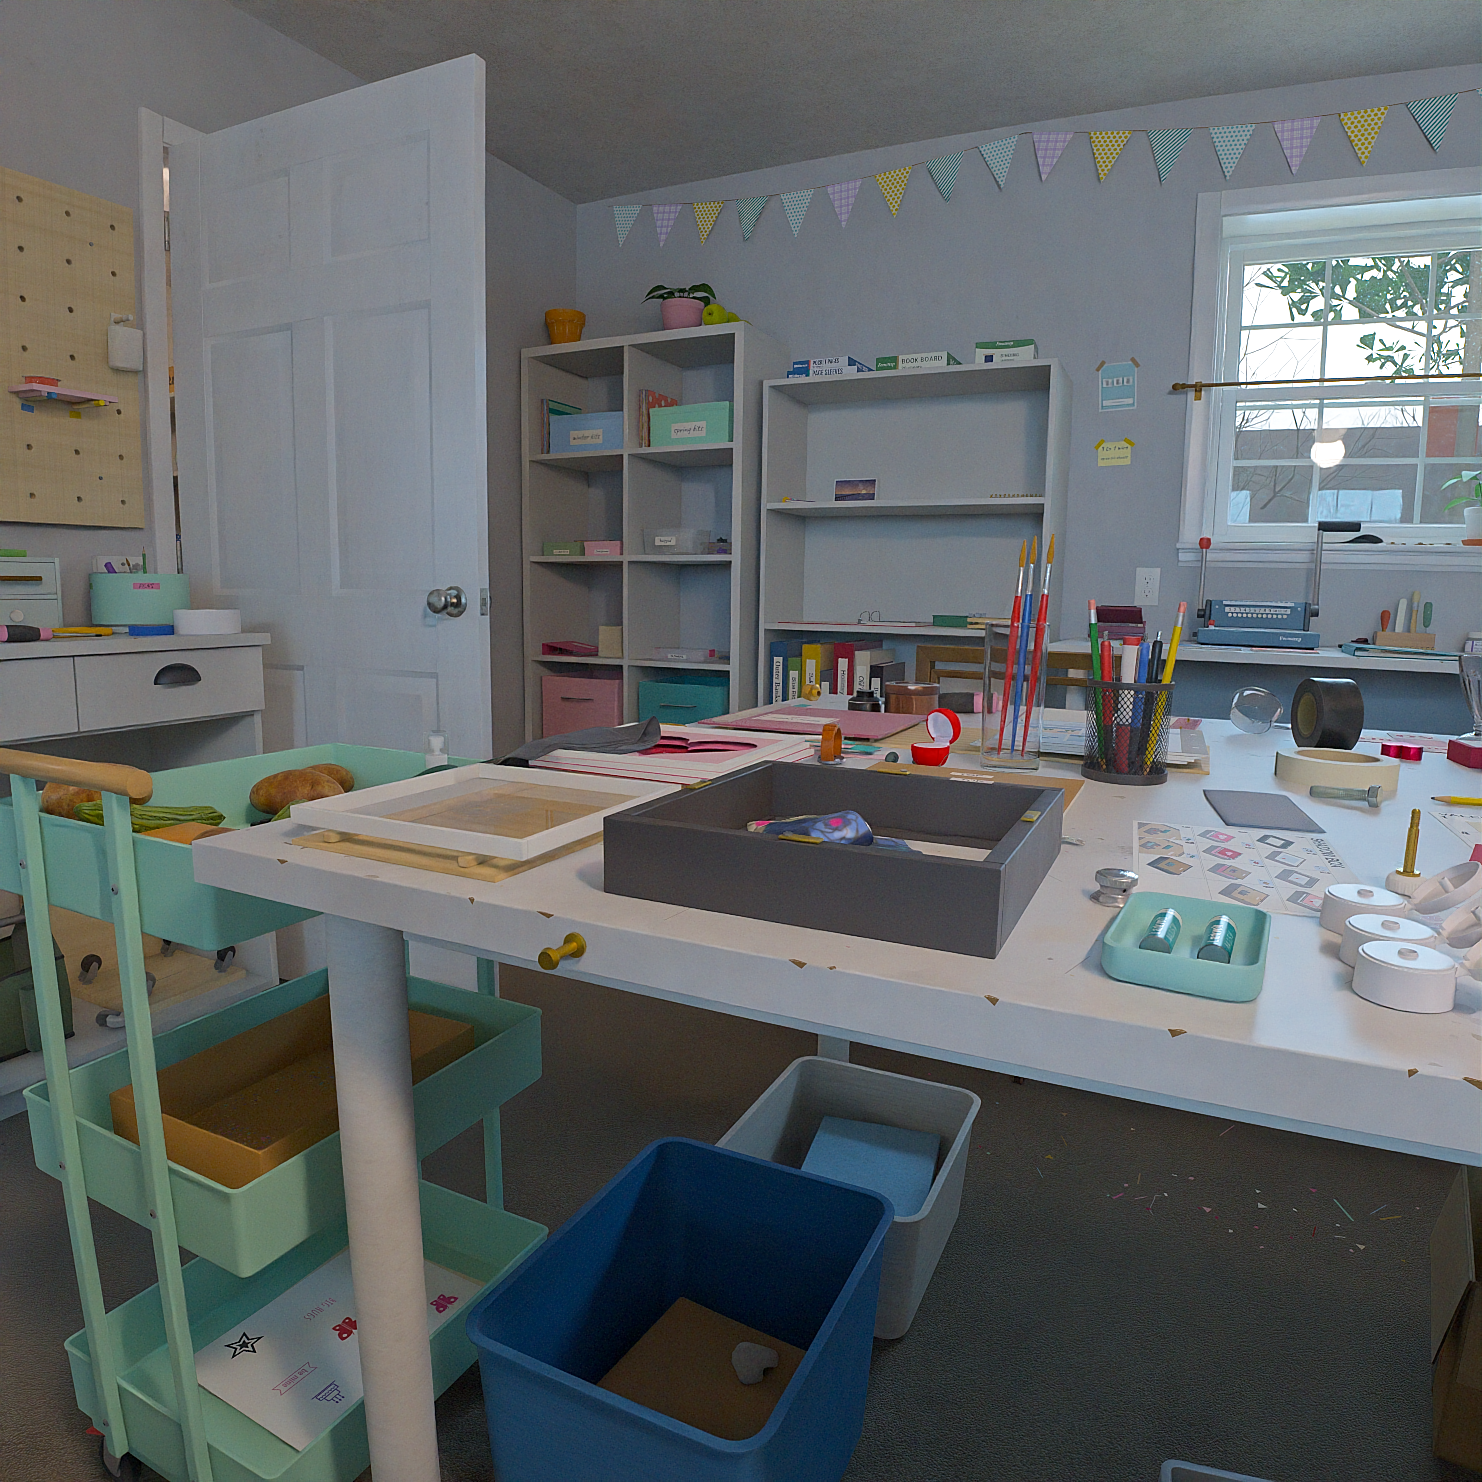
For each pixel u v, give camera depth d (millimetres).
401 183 1917
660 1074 1974
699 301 3212
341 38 2445
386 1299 729
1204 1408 1132
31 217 1898
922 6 2299
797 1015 469
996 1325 1281
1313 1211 1518
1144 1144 1724
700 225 3383
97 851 781
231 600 2267
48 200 1924
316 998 1226
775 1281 1157
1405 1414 1106
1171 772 990
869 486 3195
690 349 3231
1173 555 2881
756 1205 1159
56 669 1684
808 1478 910
